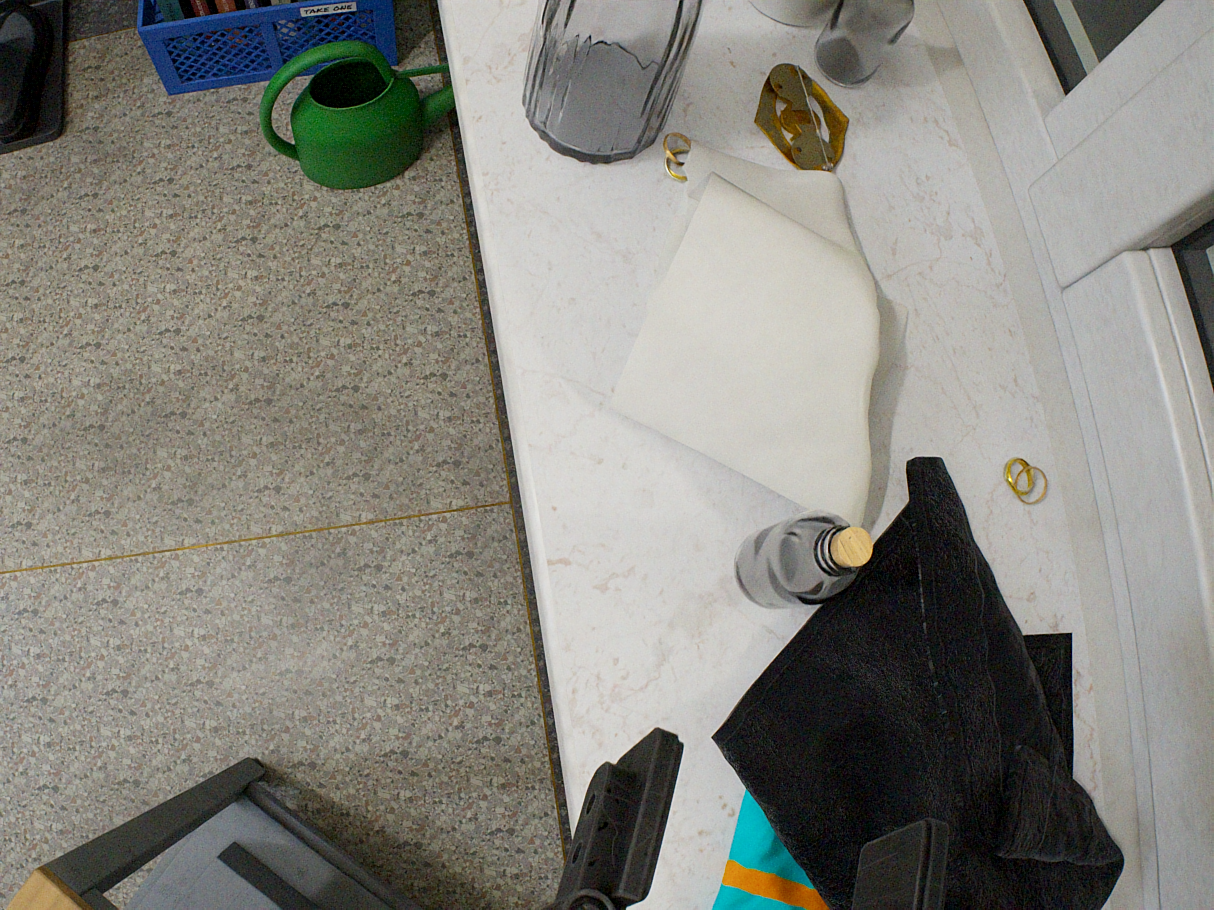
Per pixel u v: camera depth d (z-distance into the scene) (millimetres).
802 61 486
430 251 1472
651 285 446
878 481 439
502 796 1314
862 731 393
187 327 1443
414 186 1494
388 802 1310
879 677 406
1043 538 435
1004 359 453
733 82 481
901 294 459
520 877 1291
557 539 432
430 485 1400
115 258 1465
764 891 389
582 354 449
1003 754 388
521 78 479
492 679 1347
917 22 496
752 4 490
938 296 459
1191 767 340
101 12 1564
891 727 391
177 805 903
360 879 1160
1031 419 447
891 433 444
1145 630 376
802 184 458
